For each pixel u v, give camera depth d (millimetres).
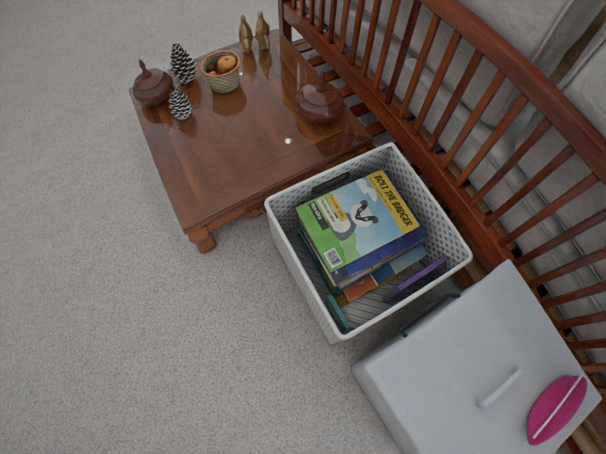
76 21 1504
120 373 860
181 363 883
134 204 1069
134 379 856
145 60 1351
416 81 719
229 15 1481
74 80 1313
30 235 1014
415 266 1005
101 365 865
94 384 841
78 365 859
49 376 839
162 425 812
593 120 408
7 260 974
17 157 1144
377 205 845
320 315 800
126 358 878
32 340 876
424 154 817
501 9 447
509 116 531
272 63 1077
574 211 533
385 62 825
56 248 999
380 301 962
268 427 825
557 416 475
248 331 926
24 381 827
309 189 846
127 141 1170
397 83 831
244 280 983
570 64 522
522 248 695
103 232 1027
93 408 814
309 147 941
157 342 902
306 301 949
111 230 1031
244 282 980
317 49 1031
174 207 860
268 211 774
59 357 863
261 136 953
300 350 910
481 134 692
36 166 1127
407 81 792
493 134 588
